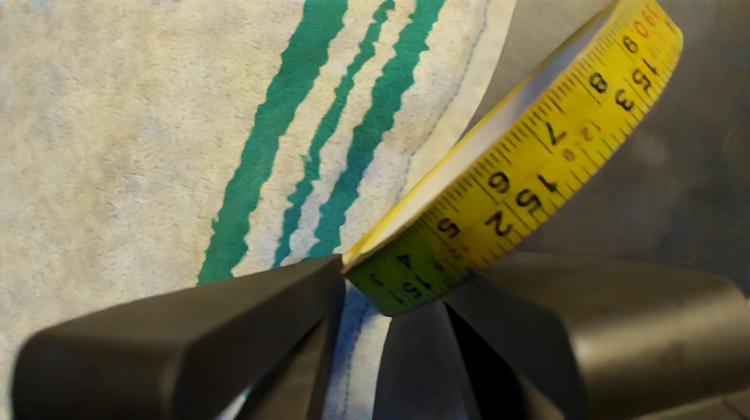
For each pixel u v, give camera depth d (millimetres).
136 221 145
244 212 143
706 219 160
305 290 83
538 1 159
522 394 77
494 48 154
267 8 153
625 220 158
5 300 148
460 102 152
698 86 161
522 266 68
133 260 146
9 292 148
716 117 161
